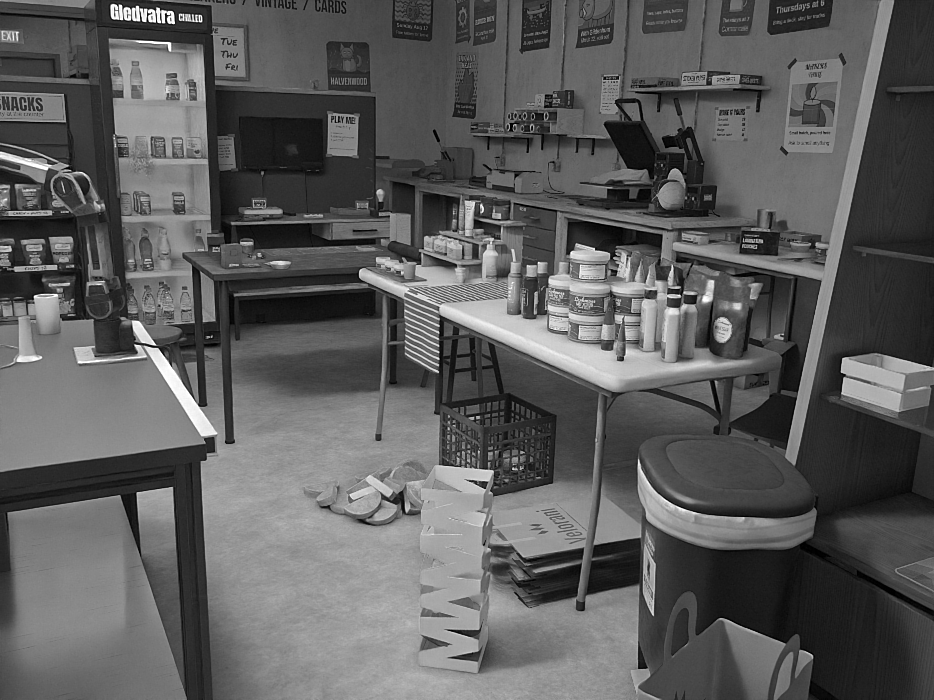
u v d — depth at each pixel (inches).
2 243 196.49
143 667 72.23
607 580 104.97
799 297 122.26
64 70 508.90
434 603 87.03
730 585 71.45
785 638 85.87
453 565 85.64
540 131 269.95
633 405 175.05
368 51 331.35
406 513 122.28
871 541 81.08
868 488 89.19
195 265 151.15
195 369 191.58
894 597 74.98
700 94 225.79
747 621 72.47
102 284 82.15
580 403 175.38
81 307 216.18
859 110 77.74
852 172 78.23
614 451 149.75
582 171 274.12
